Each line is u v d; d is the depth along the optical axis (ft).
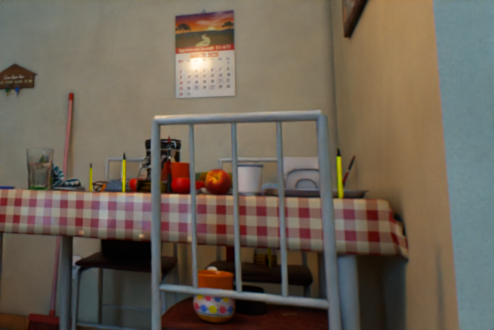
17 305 9.433
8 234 9.710
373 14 4.858
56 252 8.771
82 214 4.934
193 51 8.927
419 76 3.417
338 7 7.290
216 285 3.840
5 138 10.037
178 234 4.582
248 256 8.144
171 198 4.661
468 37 2.996
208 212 4.512
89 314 8.927
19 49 10.218
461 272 2.845
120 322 8.715
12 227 5.140
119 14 9.553
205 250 8.391
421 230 3.490
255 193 4.548
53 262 9.304
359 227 4.080
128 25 9.456
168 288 3.738
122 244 7.581
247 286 4.416
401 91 3.905
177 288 3.715
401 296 4.120
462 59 2.991
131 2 9.501
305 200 4.264
